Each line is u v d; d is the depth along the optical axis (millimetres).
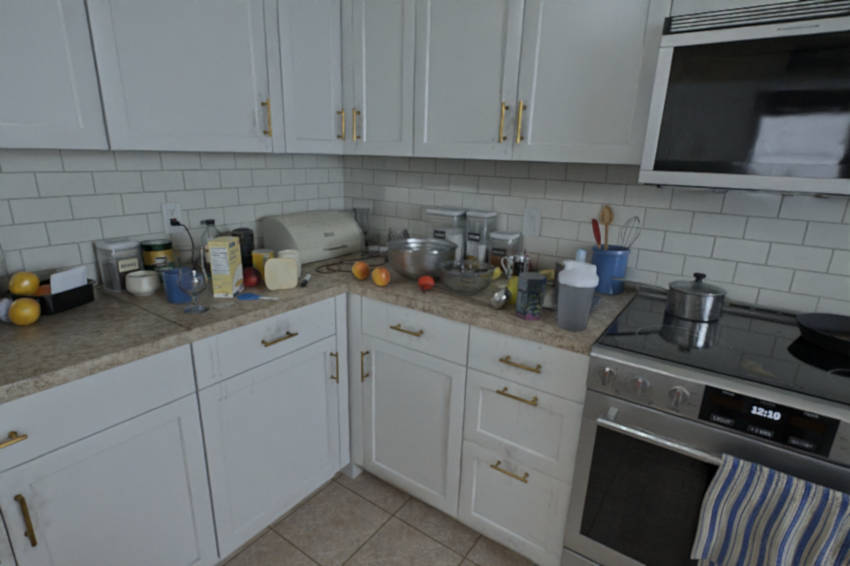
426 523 1766
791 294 1440
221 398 1355
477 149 1606
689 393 1062
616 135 1347
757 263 1473
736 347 1198
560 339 1252
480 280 1770
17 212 1363
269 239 1976
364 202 2389
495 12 1471
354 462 1922
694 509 1491
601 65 1329
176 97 1377
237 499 1477
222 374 1333
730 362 1107
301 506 1832
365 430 1833
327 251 2023
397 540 1685
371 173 2317
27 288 1274
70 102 1169
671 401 1089
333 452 1823
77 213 1487
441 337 1501
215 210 1876
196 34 1390
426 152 1730
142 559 1245
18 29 1064
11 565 989
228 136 1527
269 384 1496
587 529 1307
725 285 1537
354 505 1845
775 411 969
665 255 1622
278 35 1617
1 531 962
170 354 1192
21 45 1073
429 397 1603
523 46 1436
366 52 1796
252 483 1516
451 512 1656
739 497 991
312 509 1818
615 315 1421
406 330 1541
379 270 1616
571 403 1284
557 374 1289
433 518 1791
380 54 1760
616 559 1273
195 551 1382
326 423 1766
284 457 1615
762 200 1429
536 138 1485
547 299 1501
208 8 1404
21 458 967
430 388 1590
